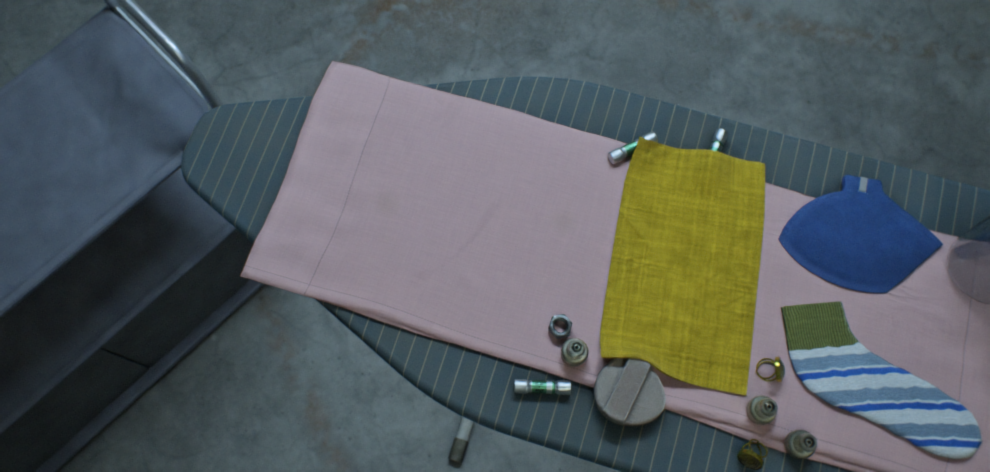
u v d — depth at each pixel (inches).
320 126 36.10
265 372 67.85
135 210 59.55
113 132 49.38
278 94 75.36
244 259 65.34
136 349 62.56
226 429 66.54
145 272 58.09
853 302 33.45
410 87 36.63
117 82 50.28
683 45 76.15
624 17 77.12
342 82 36.75
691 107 74.28
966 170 72.05
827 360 32.51
